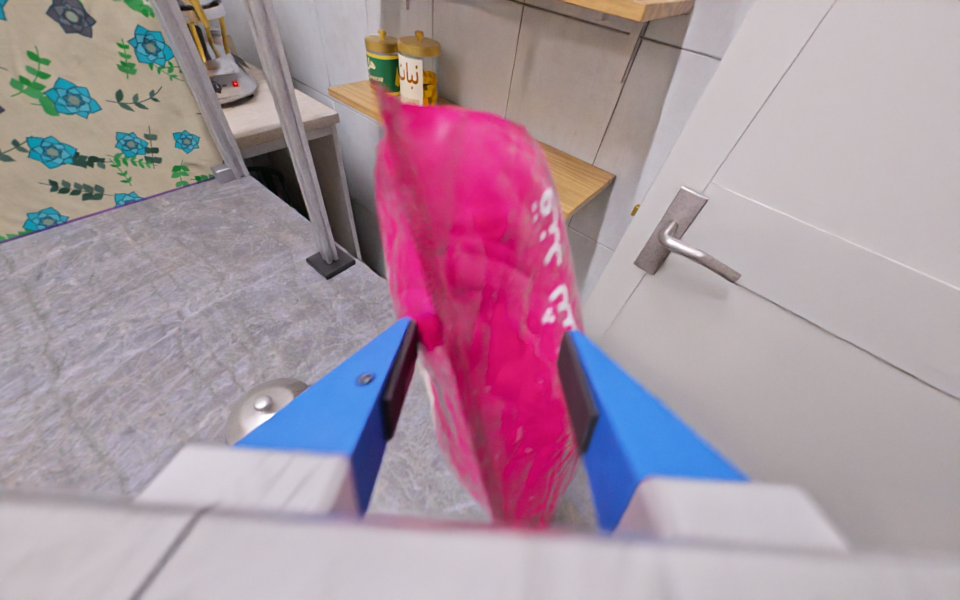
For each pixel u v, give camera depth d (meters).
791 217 0.447
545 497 0.115
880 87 0.348
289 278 0.568
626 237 0.616
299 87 1.330
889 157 0.368
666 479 0.052
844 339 0.478
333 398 0.067
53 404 0.398
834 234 0.430
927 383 0.445
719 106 0.437
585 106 0.697
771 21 0.372
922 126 0.344
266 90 1.041
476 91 0.840
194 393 0.426
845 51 0.351
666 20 0.549
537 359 0.104
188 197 0.674
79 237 0.572
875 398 0.492
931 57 0.320
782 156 0.424
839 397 0.523
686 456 0.060
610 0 0.410
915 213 0.376
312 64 1.199
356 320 0.528
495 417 0.097
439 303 0.073
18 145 0.504
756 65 0.396
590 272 0.915
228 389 0.434
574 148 0.759
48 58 0.483
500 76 0.779
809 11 0.351
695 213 0.516
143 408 0.407
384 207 0.109
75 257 0.543
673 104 0.602
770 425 0.623
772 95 0.403
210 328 0.488
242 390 0.435
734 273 0.476
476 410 0.087
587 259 0.898
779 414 0.600
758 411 0.624
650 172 0.686
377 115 0.793
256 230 0.635
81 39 0.496
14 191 0.525
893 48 0.331
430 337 0.097
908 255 0.396
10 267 0.516
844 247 0.428
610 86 0.649
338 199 1.265
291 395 0.416
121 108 0.564
